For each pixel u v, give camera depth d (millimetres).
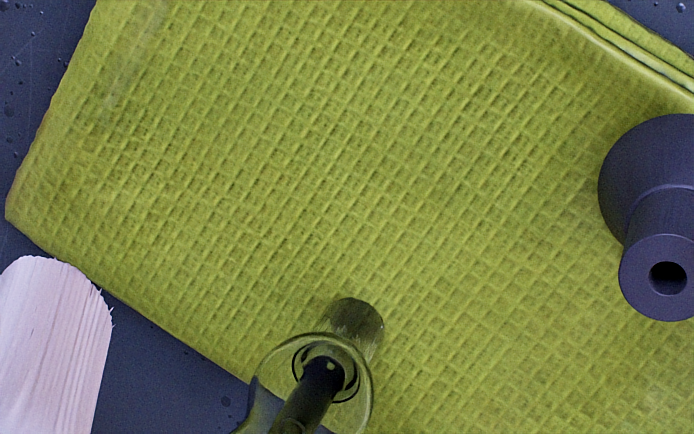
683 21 356
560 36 347
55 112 394
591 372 382
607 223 356
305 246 393
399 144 375
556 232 372
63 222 408
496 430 395
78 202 403
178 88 386
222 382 430
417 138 373
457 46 360
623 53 344
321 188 387
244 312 402
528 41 352
